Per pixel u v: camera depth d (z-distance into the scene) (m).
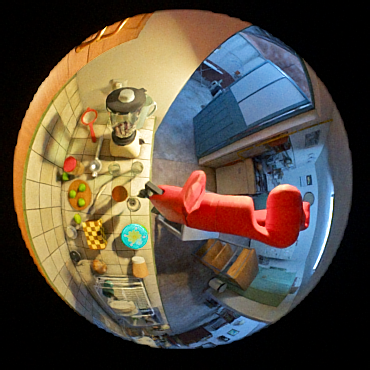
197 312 1.306
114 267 0.394
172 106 1.891
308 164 1.408
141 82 0.373
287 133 0.659
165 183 1.596
